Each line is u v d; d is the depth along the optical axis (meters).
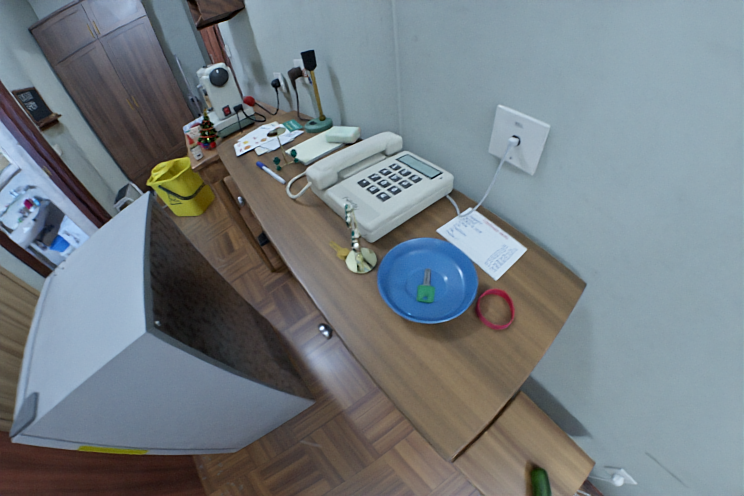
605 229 0.257
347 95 0.561
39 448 0.232
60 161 0.862
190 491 0.625
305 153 0.560
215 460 0.788
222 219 1.731
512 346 0.266
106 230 0.434
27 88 0.562
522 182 0.341
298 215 0.436
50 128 0.797
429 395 0.247
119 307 0.287
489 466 0.441
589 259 0.302
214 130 0.777
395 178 0.403
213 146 0.801
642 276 0.231
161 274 0.391
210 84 0.670
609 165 0.212
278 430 0.880
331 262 0.366
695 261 0.157
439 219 0.397
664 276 0.201
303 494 0.716
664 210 0.174
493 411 0.226
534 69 0.218
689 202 0.144
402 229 0.391
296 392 0.786
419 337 0.288
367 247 0.376
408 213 0.385
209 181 0.837
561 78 0.199
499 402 0.230
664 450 0.249
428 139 0.453
